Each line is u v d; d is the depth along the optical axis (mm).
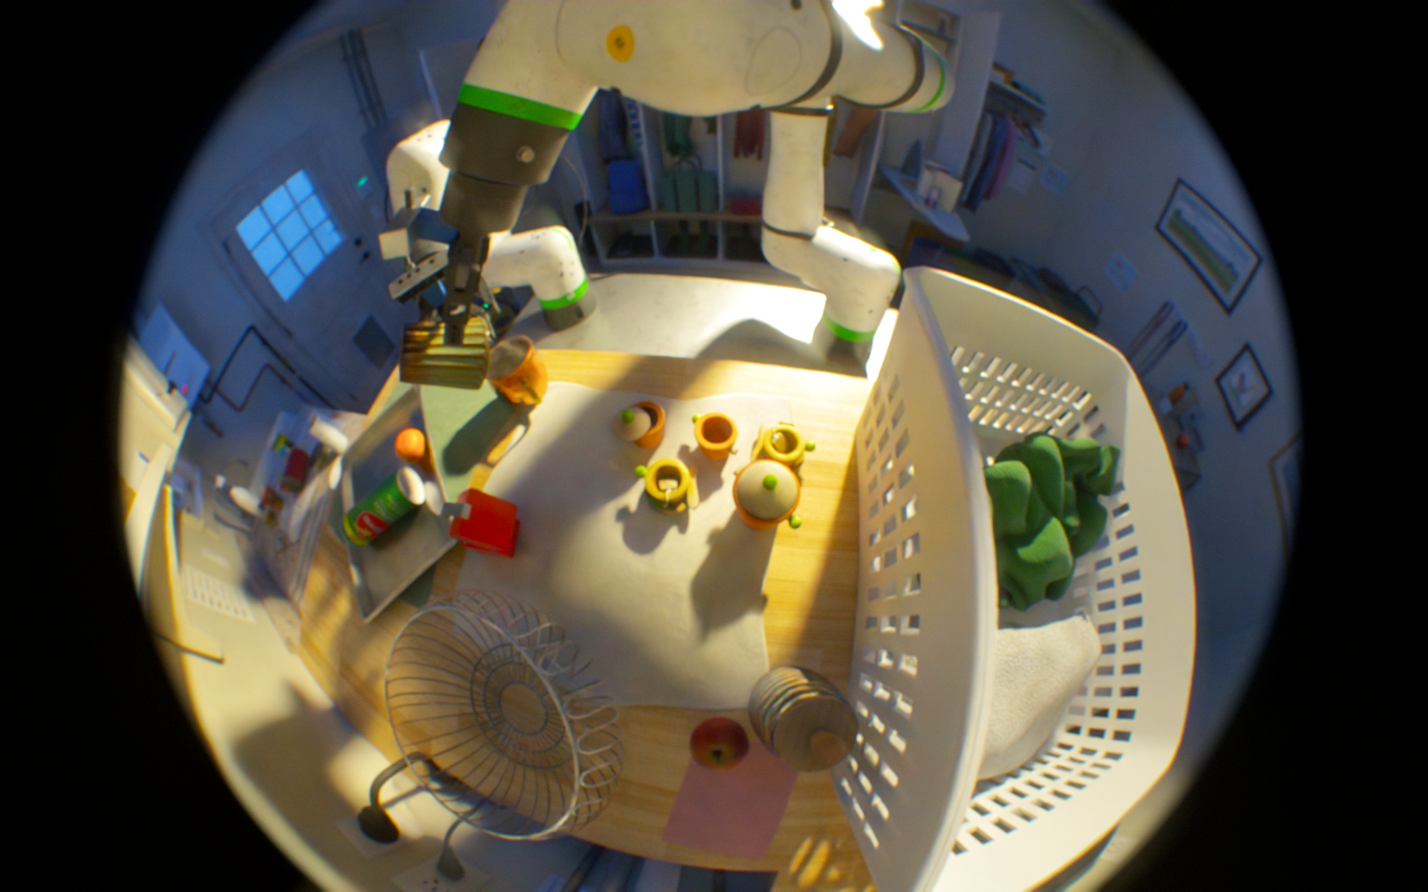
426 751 225
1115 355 228
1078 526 220
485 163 143
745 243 2249
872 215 2020
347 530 325
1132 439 210
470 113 110
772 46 77
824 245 553
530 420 488
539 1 54
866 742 205
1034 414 369
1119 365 229
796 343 744
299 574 383
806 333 760
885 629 258
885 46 114
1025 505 229
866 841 116
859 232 1807
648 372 524
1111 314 1043
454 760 229
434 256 272
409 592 346
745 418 476
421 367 257
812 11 67
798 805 226
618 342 763
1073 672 159
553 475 441
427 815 139
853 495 415
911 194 1264
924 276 265
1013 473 230
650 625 346
